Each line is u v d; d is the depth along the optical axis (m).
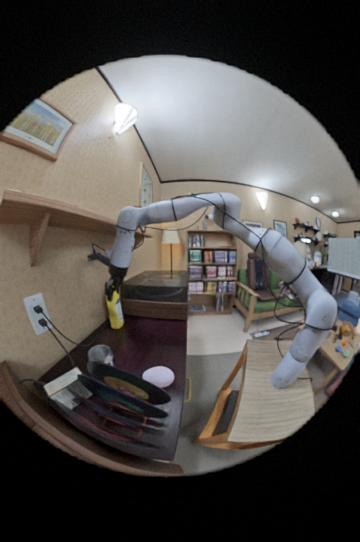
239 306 1.487
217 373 0.708
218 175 1.495
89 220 0.286
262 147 0.584
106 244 0.571
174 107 0.371
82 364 0.230
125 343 0.372
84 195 0.371
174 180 1.782
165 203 0.315
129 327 0.479
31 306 0.173
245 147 0.710
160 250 1.910
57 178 0.217
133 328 0.473
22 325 0.130
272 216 1.540
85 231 0.415
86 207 0.398
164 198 1.886
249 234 0.267
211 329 1.411
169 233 1.690
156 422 0.096
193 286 1.778
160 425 0.088
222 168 1.281
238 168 1.176
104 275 0.559
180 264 2.003
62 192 0.260
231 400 0.303
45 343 0.188
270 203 1.503
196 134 0.712
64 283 0.317
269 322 1.230
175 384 0.208
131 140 0.626
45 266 0.241
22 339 0.114
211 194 0.299
